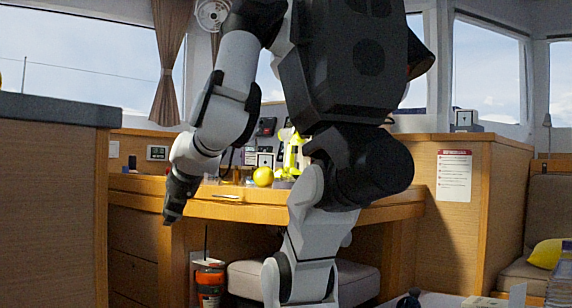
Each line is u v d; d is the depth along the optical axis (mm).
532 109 2449
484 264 1743
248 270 1651
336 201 1011
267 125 2332
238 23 1018
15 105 548
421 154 1940
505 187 1952
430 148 1915
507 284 1805
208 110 912
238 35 995
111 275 1897
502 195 1916
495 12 2313
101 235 692
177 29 2671
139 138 2330
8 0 2067
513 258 2145
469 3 2218
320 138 1052
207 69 2795
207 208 1565
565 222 2113
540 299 1685
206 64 2796
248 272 1644
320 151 1151
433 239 1888
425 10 2161
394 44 1014
